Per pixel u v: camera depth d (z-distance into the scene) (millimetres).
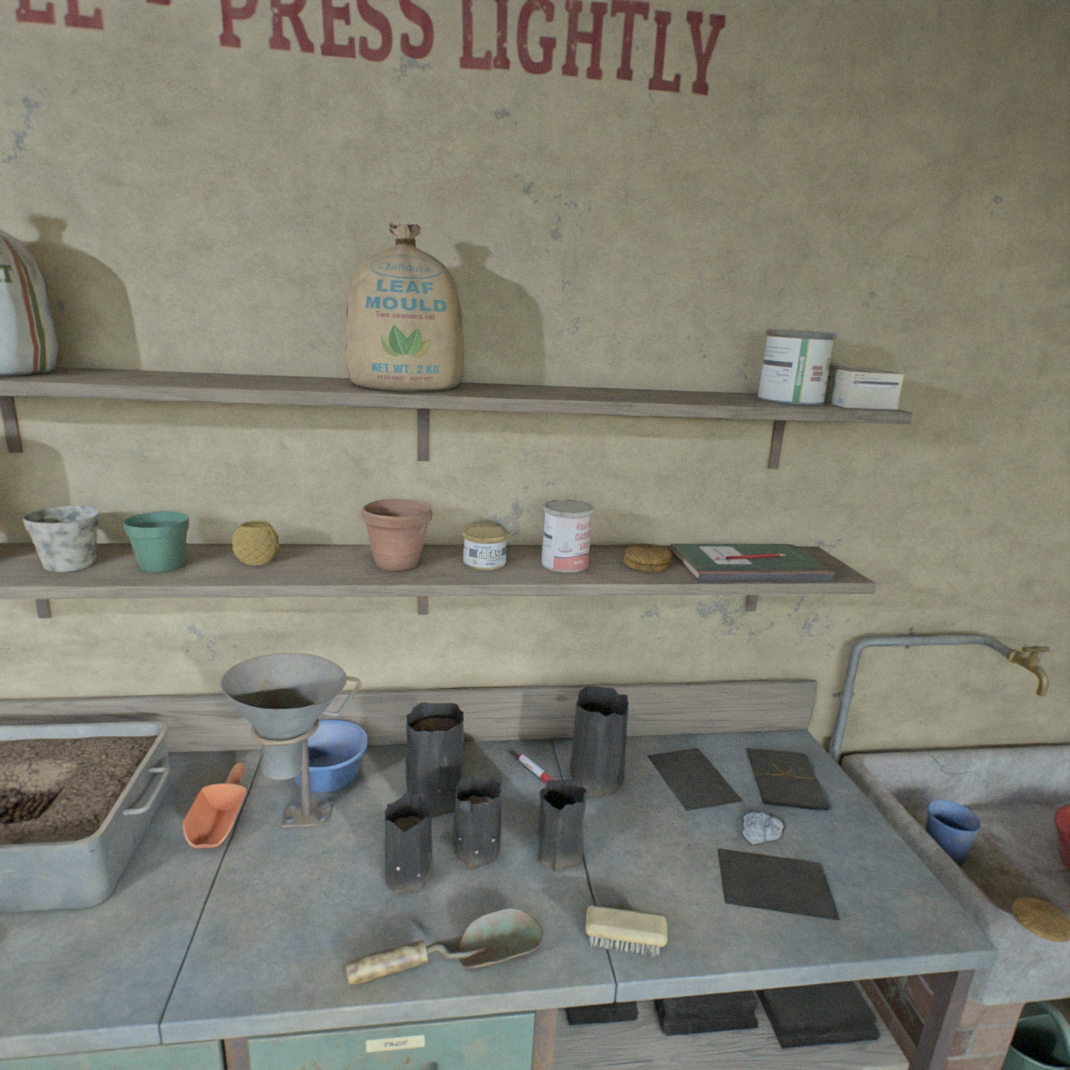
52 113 1247
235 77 1267
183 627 1569
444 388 1302
